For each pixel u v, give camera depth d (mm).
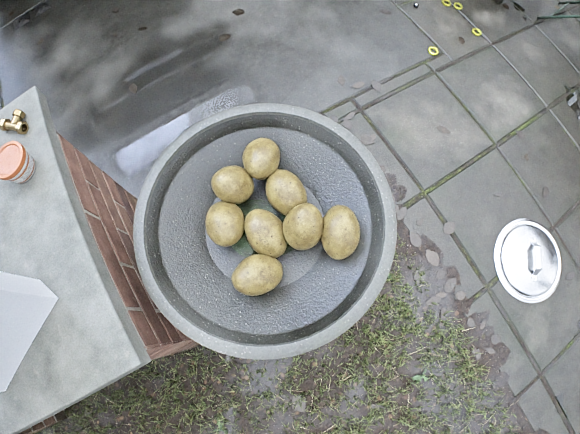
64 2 1725
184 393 1178
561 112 1533
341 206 627
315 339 567
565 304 1268
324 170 703
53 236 519
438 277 1300
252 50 1586
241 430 1145
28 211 530
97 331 480
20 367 458
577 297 1275
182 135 666
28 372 456
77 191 674
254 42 1600
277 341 580
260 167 632
